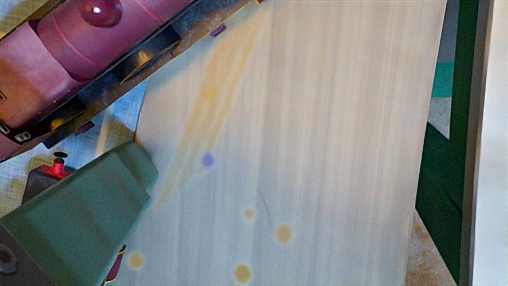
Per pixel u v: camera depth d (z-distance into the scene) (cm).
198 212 17.4
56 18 12.5
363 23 15.2
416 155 15.9
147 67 14.7
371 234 16.7
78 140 17.1
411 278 113.9
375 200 16.4
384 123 15.8
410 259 112.8
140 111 16.8
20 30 12.6
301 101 16.0
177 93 16.5
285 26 15.5
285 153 16.4
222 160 16.8
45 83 12.8
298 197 16.7
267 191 16.8
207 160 16.8
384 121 15.8
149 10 12.2
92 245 8.2
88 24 12.2
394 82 15.4
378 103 15.7
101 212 9.4
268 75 15.9
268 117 16.2
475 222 21.8
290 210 16.9
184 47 14.6
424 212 31.4
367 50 15.3
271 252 17.3
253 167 16.7
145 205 11.9
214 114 16.5
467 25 23.2
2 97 13.0
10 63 12.8
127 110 16.7
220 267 17.7
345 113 15.9
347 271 17.1
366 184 16.3
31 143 14.5
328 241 17.0
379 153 16.0
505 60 20.1
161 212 17.5
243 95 16.2
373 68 15.4
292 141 16.3
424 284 113.8
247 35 15.7
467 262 22.6
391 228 16.6
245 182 16.9
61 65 12.6
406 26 15.0
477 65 21.1
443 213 26.7
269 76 15.9
